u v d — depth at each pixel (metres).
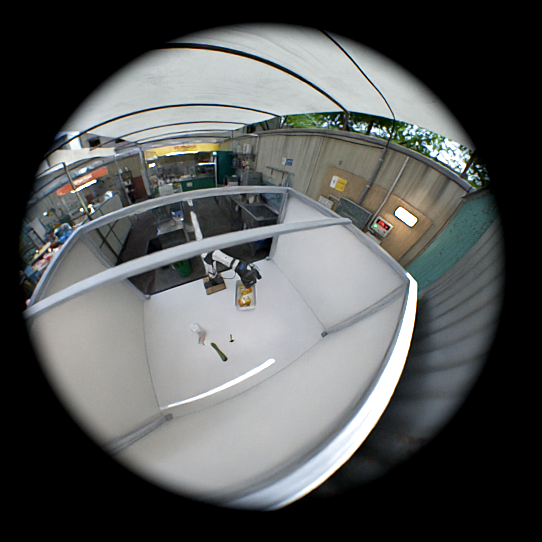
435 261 0.367
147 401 0.345
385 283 0.475
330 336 0.786
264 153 1.967
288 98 0.666
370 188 0.875
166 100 0.472
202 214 3.543
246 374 0.682
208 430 0.228
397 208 0.715
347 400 0.158
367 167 0.809
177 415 0.394
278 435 0.147
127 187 3.748
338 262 0.719
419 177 0.455
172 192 2.068
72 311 0.184
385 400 0.093
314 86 0.385
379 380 0.121
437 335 0.135
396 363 0.138
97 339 0.271
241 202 2.330
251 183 2.247
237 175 3.260
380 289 0.505
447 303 0.160
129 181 3.546
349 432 0.070
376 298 0.533
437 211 0.427
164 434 0.190
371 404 0.094
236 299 1.056
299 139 1.265
